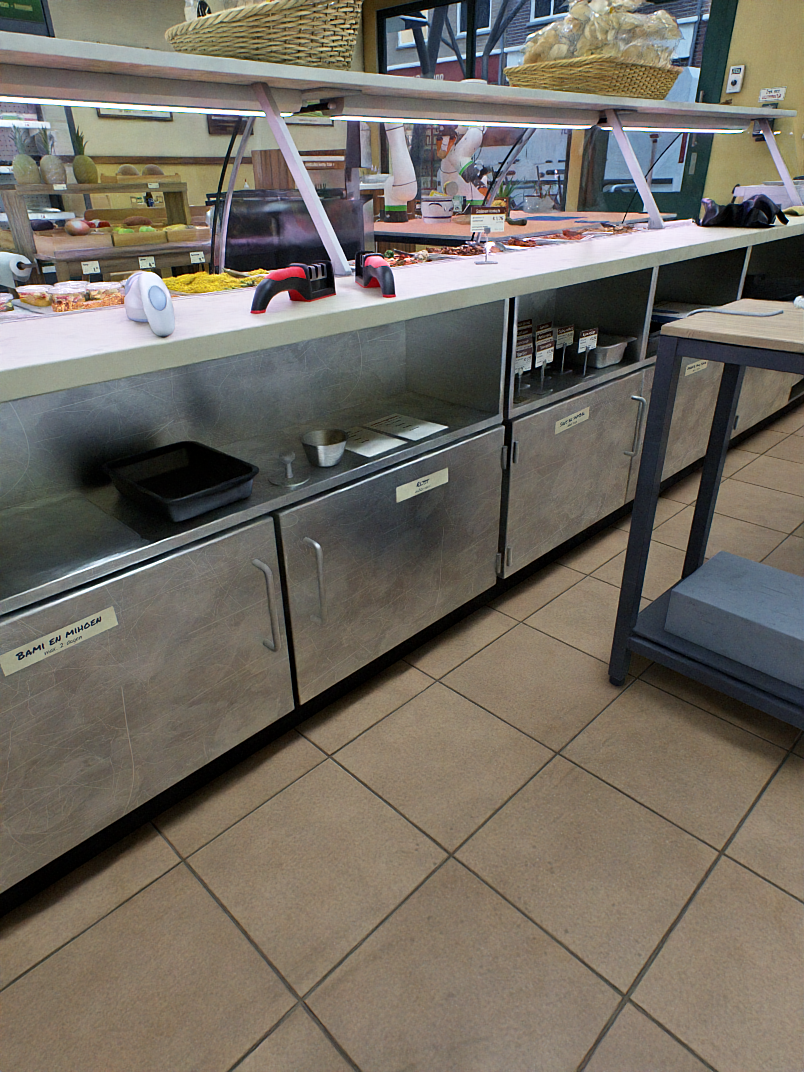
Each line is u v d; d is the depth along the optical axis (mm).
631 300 1855
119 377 872
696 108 2488
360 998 966
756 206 2272
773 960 1006
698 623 1389
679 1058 900
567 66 2066
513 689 1525
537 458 1657
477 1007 954
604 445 1881
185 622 1073
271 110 1425
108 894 1112
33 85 1211
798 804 1245
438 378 1599
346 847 1177
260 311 1070
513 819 1222
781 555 2029
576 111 2259
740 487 2460
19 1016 959
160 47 5736
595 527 2146
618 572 1959
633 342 1890
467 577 1604
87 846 1155
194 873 1143
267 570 1110
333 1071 891
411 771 1322
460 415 1510
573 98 1998
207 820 1232
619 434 1924
